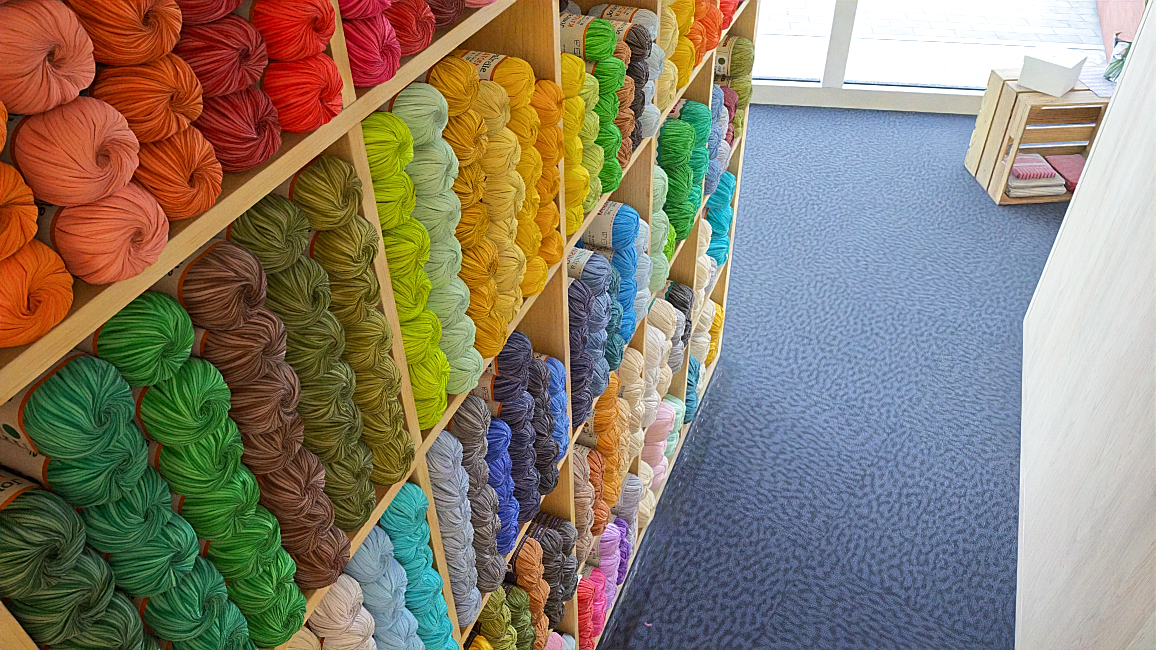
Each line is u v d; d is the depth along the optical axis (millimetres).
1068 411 1866
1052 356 2142
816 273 2829
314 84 536
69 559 437
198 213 478
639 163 1358
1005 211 3103
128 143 407
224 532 559
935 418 2323
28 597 438
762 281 2799
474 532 1014
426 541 863
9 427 426
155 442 507
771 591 1924
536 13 878
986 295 2729
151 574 508
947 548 2003
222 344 525
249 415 555
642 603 1906
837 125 3623
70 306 409
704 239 1882
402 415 756
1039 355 2295
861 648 1814
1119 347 1615
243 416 556
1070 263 2192
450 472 862
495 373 986
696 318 2053
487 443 955
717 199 2053
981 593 1909
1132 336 1553
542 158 921
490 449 992
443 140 717
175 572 523
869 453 2231
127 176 411
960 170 3329
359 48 577
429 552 887
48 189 388
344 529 723
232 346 526
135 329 461
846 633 1841
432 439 838
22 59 356
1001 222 3048
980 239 2968
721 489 2148
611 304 1310
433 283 773
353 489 701
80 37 378
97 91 421
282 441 601
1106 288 1802
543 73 917
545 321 1144
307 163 589
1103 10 4474
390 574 800
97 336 459
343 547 698
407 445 773
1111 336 1683
